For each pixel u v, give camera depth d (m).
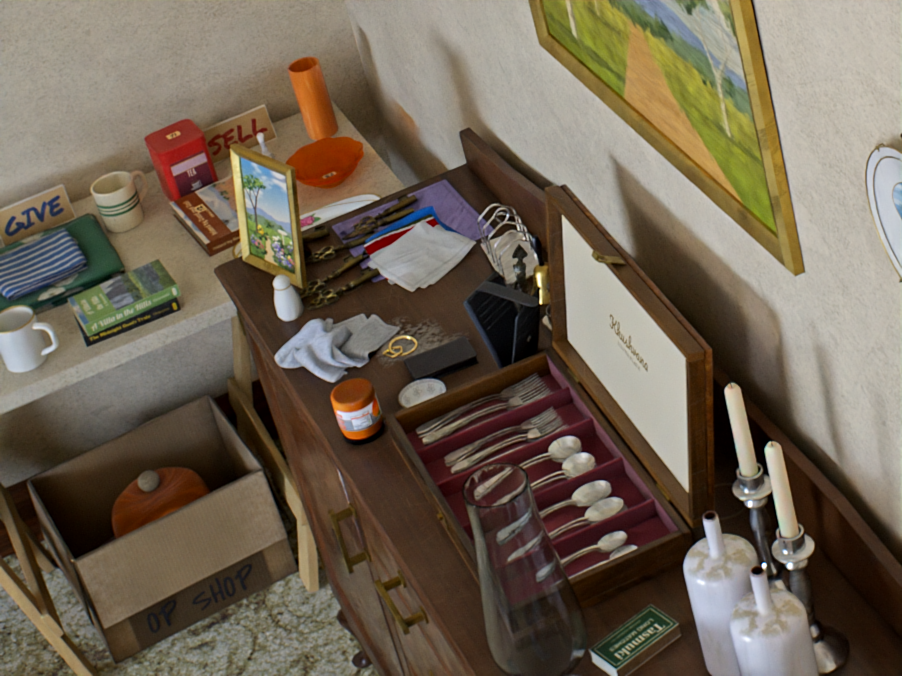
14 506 4.681
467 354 3.511
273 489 4.512
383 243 3.830
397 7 4.276
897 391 2.649
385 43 4.492
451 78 4.094
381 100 4.736
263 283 3.836
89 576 4.361
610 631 2.944
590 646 2.927
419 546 3.166
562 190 3.299
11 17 4.413
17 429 4.759
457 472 3.265
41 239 4.393
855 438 2.843
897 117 2.355
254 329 3.727
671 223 3.209
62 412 4.789
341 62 4.751
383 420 3.418
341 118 4.660
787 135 2.664
